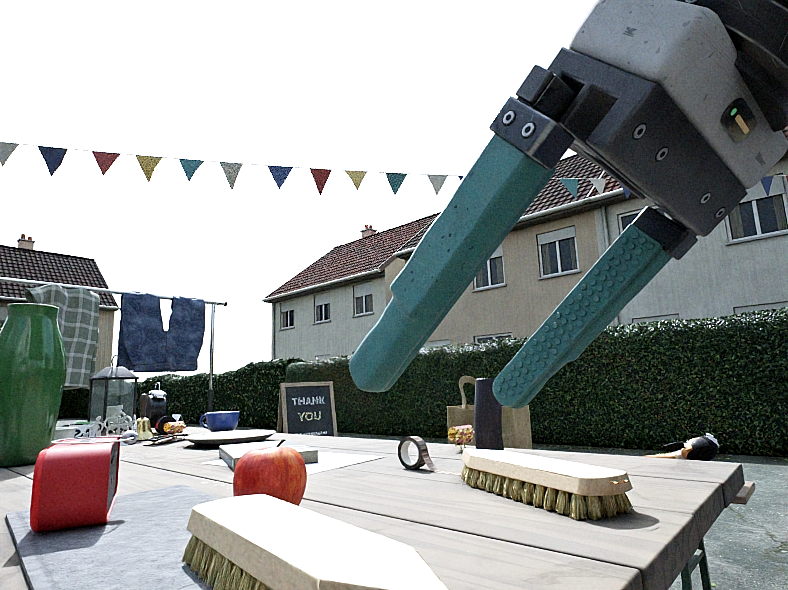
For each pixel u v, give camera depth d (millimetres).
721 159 152
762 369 4967
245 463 412
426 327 160
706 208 165
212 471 706
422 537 366
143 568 309
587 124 143
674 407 5468
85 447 417
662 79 121
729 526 2706
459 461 718
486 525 390
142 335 2947
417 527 393
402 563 208
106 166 2962
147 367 2939
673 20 120
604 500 405
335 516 435
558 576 284
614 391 5933
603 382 6029
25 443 840
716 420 5202
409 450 857
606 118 129
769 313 5029
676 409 5468
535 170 136
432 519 413
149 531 392
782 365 4875
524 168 134
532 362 221
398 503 473
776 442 4866
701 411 5300
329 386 5095
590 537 351
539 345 220
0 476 729
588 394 6156
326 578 195
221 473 686
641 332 5823
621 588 266
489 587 272
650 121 128
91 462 406
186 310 3169
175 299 3140
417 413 7989
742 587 1928
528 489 455
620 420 5852
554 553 322
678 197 155
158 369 2995
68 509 392
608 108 142
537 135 129
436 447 884
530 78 137
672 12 121
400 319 162
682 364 5484
